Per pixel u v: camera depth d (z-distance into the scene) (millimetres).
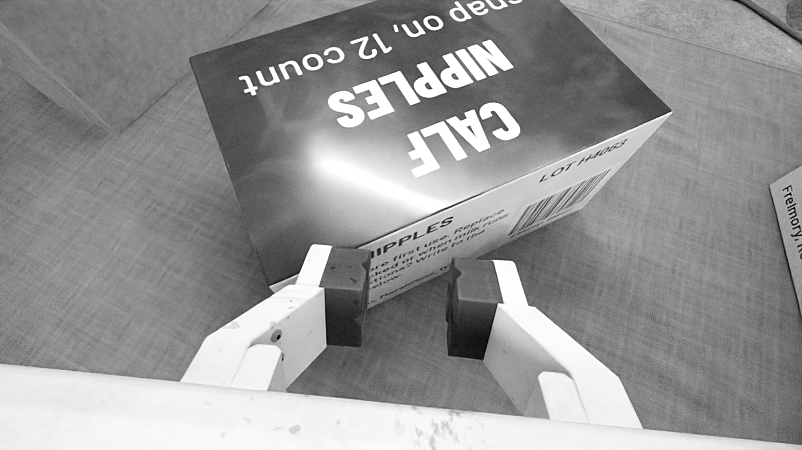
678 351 178
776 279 193
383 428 50
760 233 204
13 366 57
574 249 200
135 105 230
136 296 188
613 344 179
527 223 184
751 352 178
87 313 184
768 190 216
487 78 149
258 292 189
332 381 172
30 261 195
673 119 237
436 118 141
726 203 212
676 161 224
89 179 216
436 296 188
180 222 205
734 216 209
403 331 181
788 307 187
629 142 150
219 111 141
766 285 192
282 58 153
